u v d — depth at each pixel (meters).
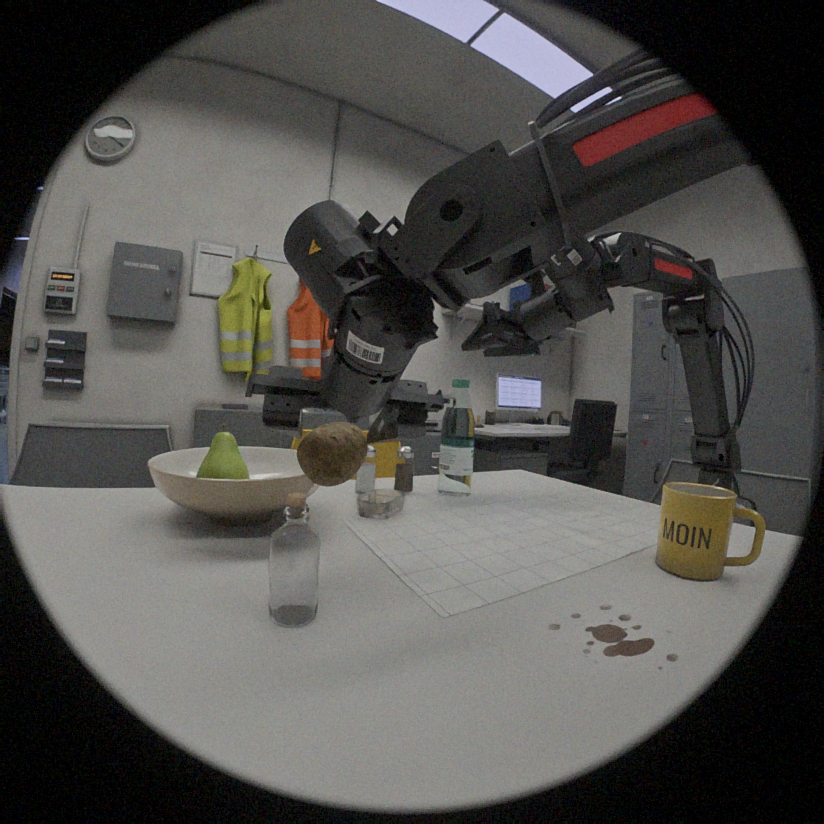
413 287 0.241
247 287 2.082
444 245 0.191
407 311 0.227
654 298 2.476
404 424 0.335
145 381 1.909
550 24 1.619
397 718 0.186
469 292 0.237
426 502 0.630
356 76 2.155
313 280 0.233
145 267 1.803
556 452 3.280
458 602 0.316
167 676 0.193
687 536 0.360
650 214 2.911
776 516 0.647
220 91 2.007
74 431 0.805
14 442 1.569
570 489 0.783
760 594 0.301
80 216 1.701
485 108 2.383
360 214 2.492
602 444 2.461
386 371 0.247
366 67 2.077
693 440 0.642
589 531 0.514
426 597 0.323
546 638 0.266
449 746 0.167
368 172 2.509
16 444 1.584
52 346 1.648
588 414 2.355
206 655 0.220
